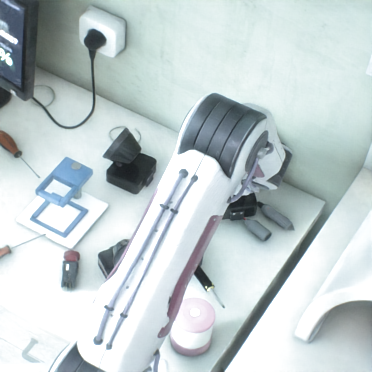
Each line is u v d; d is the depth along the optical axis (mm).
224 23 1818
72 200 1985
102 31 1947
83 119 2127
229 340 1833
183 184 1331
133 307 1338
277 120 1935
